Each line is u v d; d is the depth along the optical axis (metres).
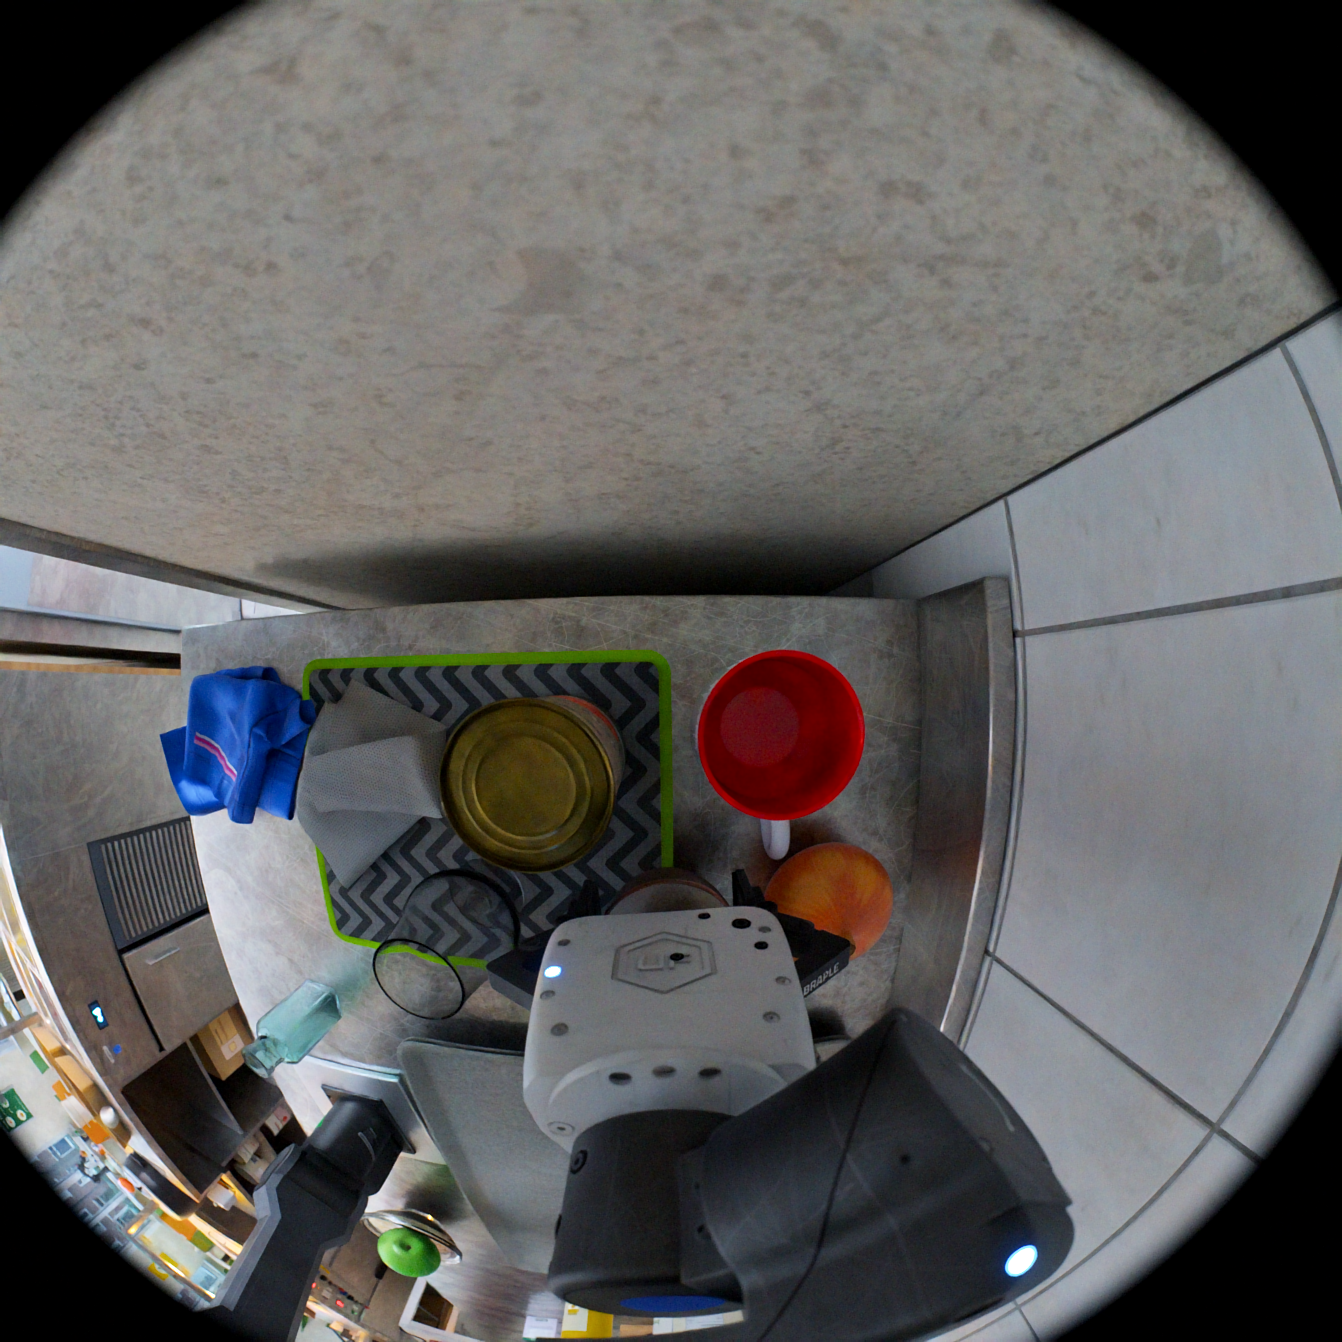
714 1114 0.086
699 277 0.099
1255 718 0.069
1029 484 0.197
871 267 0.086
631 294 0.106
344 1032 0.296
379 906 0.296
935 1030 0.075
